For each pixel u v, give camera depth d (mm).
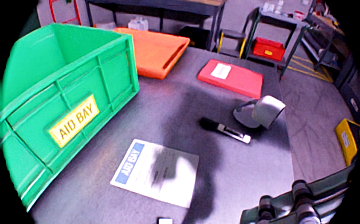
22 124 192
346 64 2185
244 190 289
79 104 275
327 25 2430
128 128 372
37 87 193
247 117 423
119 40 318
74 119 273
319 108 1928
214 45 2493
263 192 288
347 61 2159
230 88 514
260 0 2047
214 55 700
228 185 295
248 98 494
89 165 299
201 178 301
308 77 2532
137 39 741
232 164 327
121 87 393
